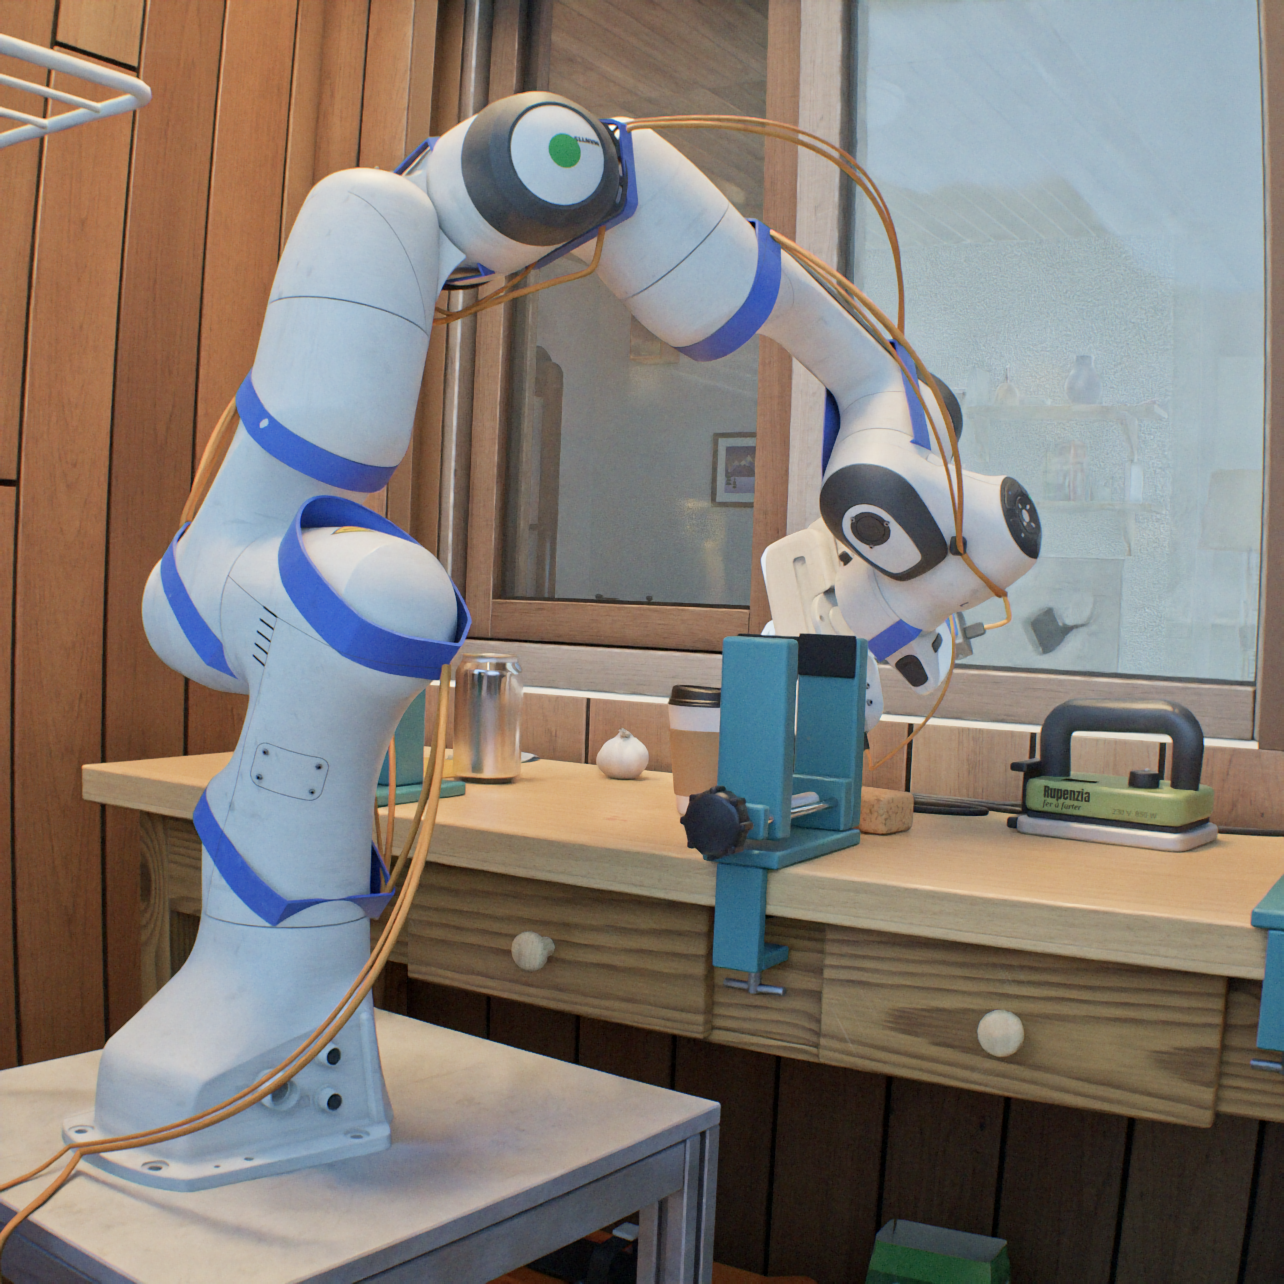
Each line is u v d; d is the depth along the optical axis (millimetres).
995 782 1425
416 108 1774
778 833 1043
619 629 1738
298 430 921
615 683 1718
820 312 1185
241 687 950
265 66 1769
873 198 1112
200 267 1711
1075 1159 1387
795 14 1602
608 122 1020
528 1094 1043
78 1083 996
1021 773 1412
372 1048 936
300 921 918
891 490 1153
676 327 1095
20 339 1500
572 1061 1683
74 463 1577
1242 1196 1302
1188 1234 1328
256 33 1749
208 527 946
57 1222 766
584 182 950
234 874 913
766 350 1633
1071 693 1450
